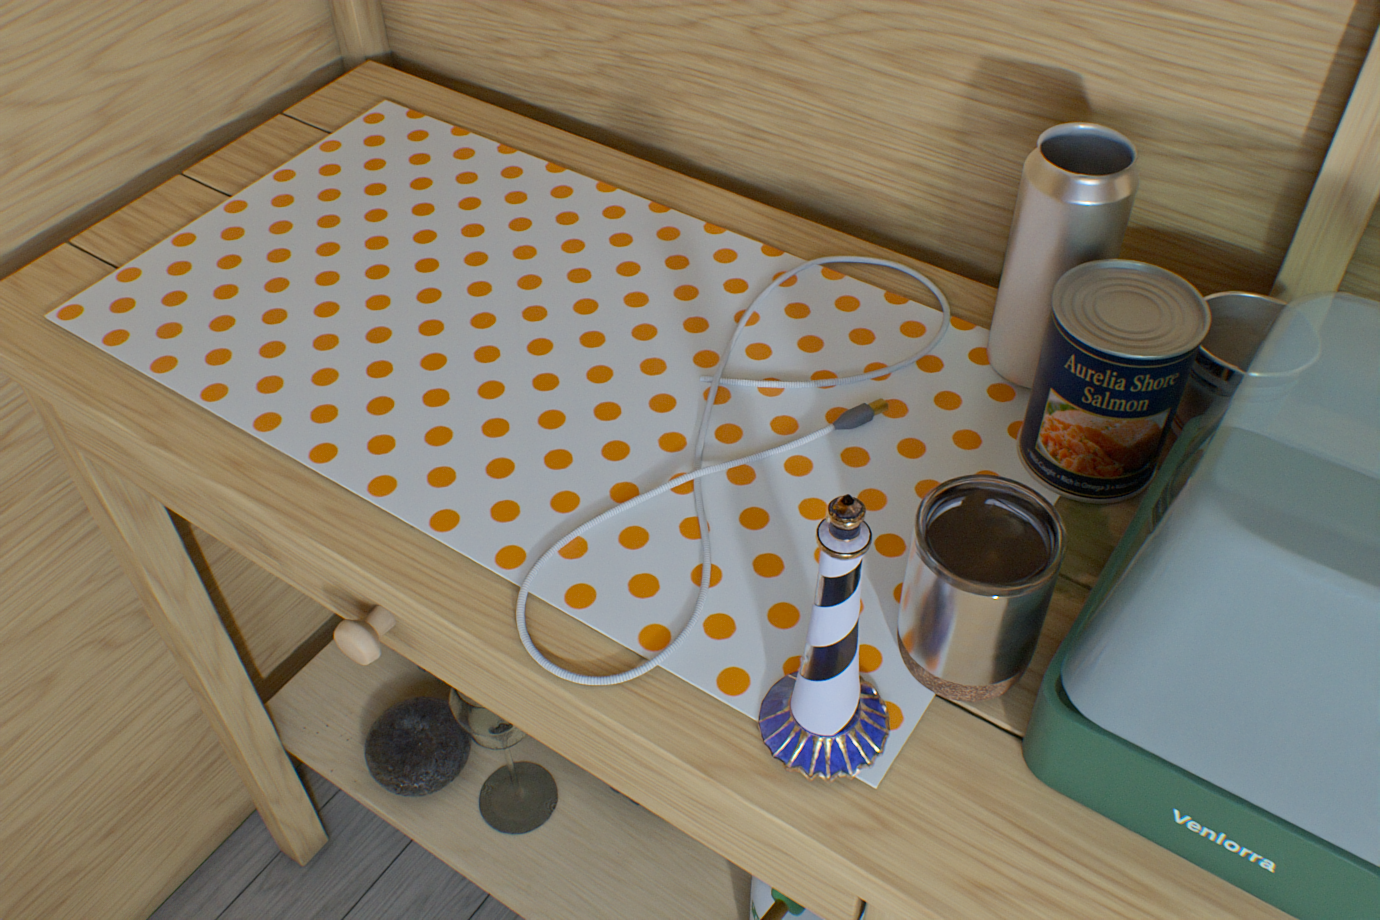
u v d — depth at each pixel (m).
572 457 0.784
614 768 0.735
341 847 1.517
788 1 0.893
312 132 1.067
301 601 1.464
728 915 1.212
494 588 0.717
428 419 0.811
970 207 0.913
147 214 0.987
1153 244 0.845
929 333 0.859
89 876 1.345
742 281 0.904
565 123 1.109
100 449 0.930
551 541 0.736
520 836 1.275
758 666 0.671
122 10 0.975
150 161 1.052
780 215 0.966
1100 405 0.693
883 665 0.669
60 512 1.119
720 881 1.237
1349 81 0.708
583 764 0.760
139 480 0.922
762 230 0.953
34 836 1.252
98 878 1.359
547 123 1.123
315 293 0.906
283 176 1.014
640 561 0.723
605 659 0.680
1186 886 0.583
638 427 0.801
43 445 1.075
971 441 0.785
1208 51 0.743
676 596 0.705
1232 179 0.784
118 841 1.362
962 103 0.863
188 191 1.008
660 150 1.061
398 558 0.734
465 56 1.131
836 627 0.566
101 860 1.351
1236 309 0.755
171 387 0.838
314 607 1.490
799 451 0.783
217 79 1.075
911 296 0.893
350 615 0.837
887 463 0.773
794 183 0.997
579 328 0.871
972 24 0.821
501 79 1.122
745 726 0.649
